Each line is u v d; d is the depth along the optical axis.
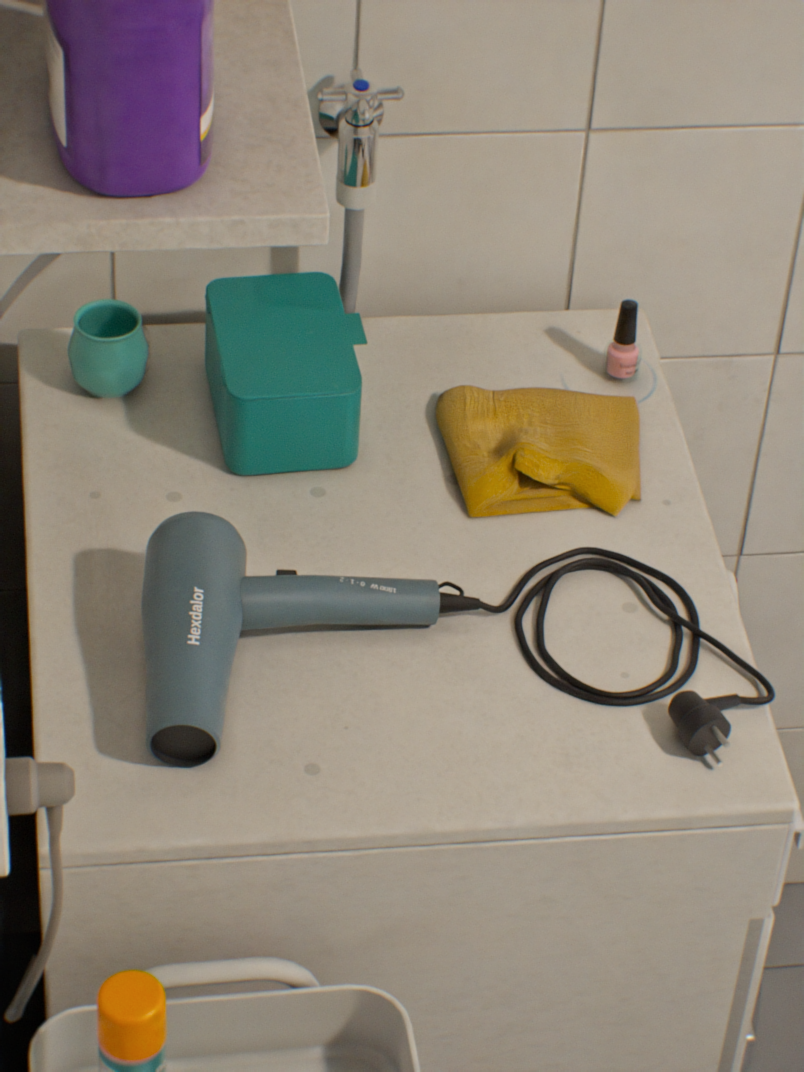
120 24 1.476
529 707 2.061
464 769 2.010
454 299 2.454
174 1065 2.007
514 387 2.344
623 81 2.320
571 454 2.256
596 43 2.294
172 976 1.960
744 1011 2.160
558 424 2.289
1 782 1.718
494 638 2.114
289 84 1.654
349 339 2.243
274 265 2.402
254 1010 1.982
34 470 2.229
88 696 2.044
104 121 1.518
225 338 2.234
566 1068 2.180
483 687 2.074
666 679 2.085
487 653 2.102
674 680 2.091
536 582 2.164
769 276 2.483
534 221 2.408
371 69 2.280
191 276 2.399
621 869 2.024
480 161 2.357
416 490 2.238
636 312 2.318
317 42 2.255
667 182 2.398
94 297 2.400
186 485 2.226
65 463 2.238
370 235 2.395
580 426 2.284
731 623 2.142
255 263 2.398
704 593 2.166
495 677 2.083
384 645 2.102
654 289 2.476
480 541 2.196
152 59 1.494
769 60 2.325
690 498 2.250
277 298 2.278
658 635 2.127
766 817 2.006
